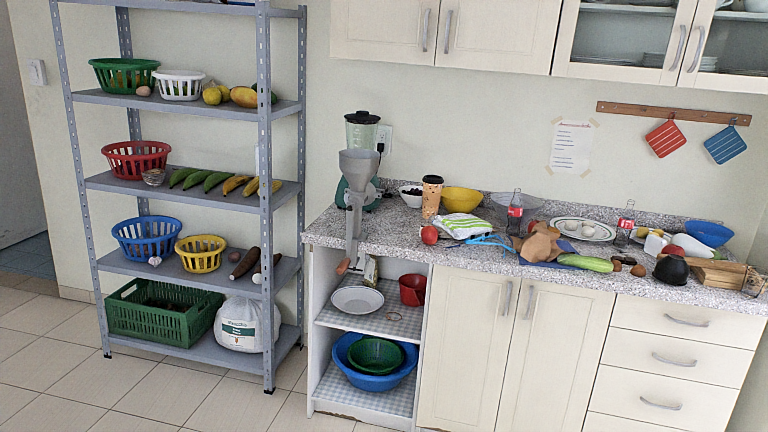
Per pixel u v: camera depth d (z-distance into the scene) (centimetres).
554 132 200.7
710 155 191.4
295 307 258.0
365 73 210.6
